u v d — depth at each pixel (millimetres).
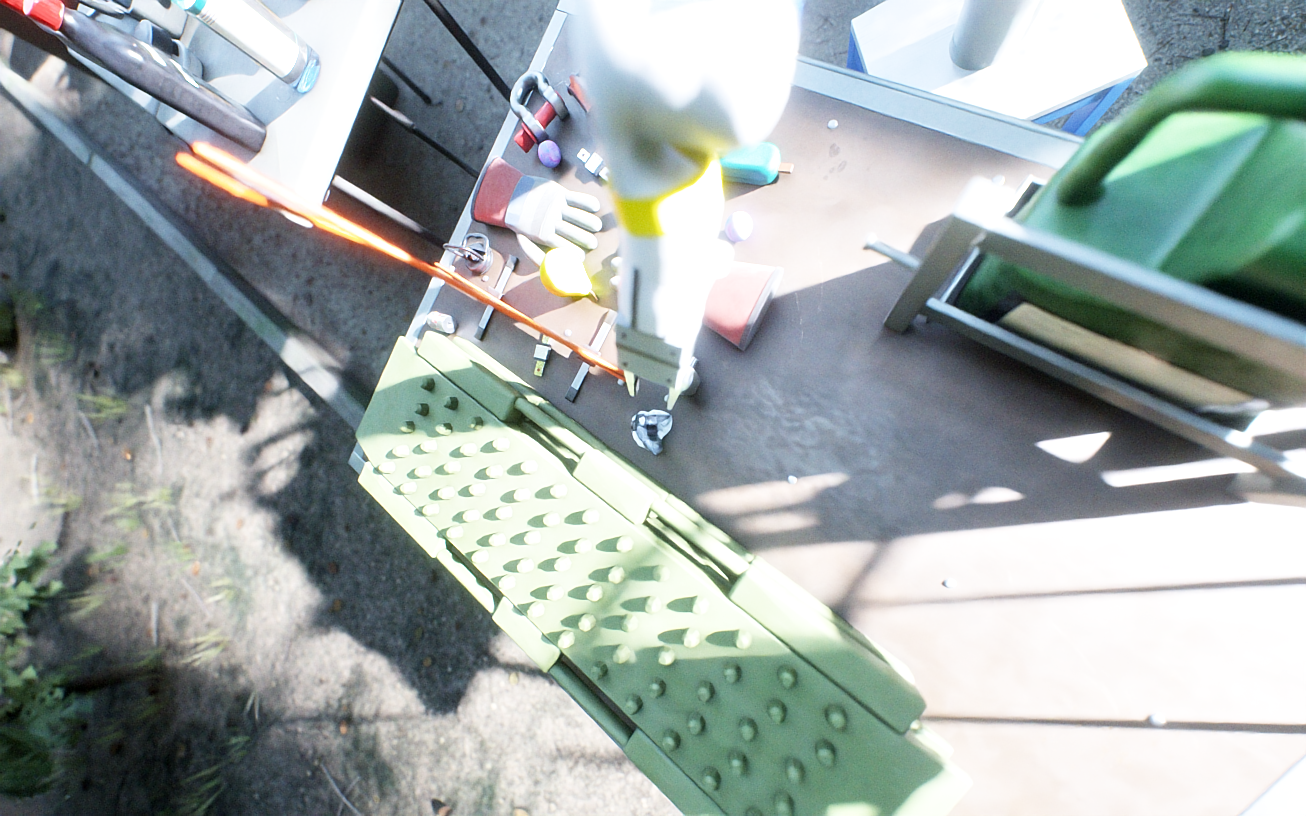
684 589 477
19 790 1583
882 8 647
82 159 2504
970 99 602
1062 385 426
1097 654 411
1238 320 232
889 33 642
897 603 474
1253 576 374
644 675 492
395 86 1673
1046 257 269
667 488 576
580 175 640
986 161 454
